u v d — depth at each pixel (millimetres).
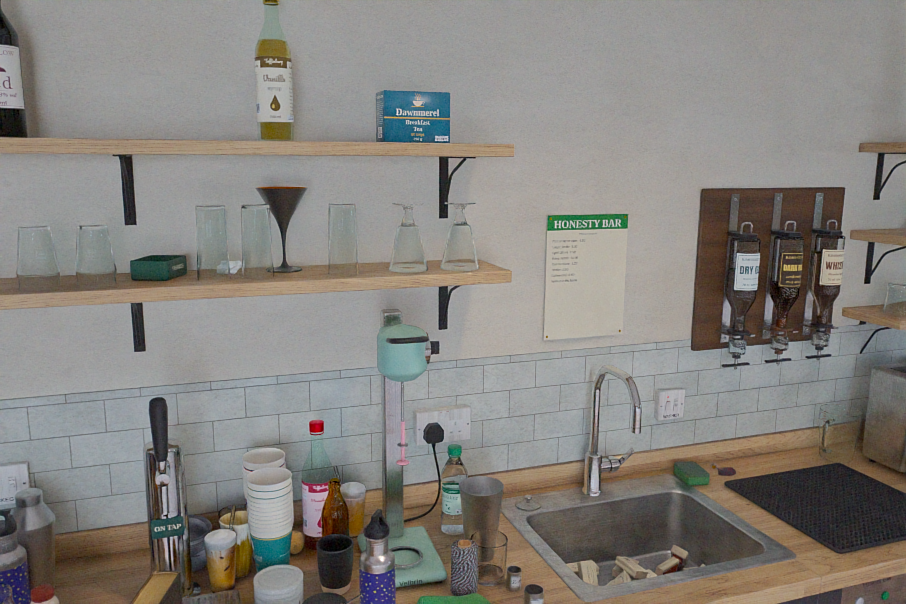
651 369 2135
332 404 1838
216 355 1732
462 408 1920
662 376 2152
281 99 1540
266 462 1712
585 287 2013
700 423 2228
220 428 1757
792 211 2180
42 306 1394
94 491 1688
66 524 1680
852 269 2330
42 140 1347
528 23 1840
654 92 1990
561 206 1958
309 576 1627
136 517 1729
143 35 1566
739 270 2055
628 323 2091
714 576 1637
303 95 1694
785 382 2310
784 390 2315
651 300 2103
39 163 1544
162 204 1636
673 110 2018
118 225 1615
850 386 2404
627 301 2077
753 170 2140
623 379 1842
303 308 1780
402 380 1532
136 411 1687
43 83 1522
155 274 1525
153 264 1522
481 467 2008
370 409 1873
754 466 2224
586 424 2095
